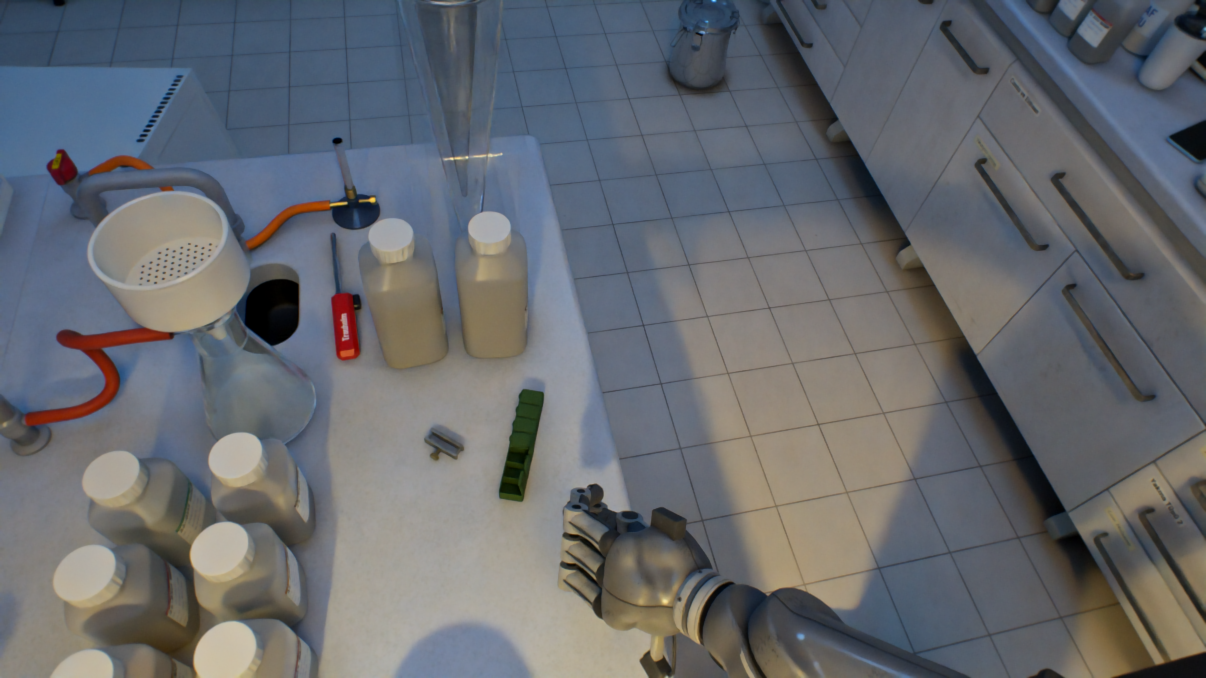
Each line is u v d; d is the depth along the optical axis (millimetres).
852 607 1793
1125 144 1488
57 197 1161
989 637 1781
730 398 2092
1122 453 1631
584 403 1037
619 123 2707
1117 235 1572
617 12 3097
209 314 732
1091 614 1834
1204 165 1456
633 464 1953
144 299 686
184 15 2837
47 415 901
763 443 2021
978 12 1890
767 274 2362
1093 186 1614
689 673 1677
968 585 1848
